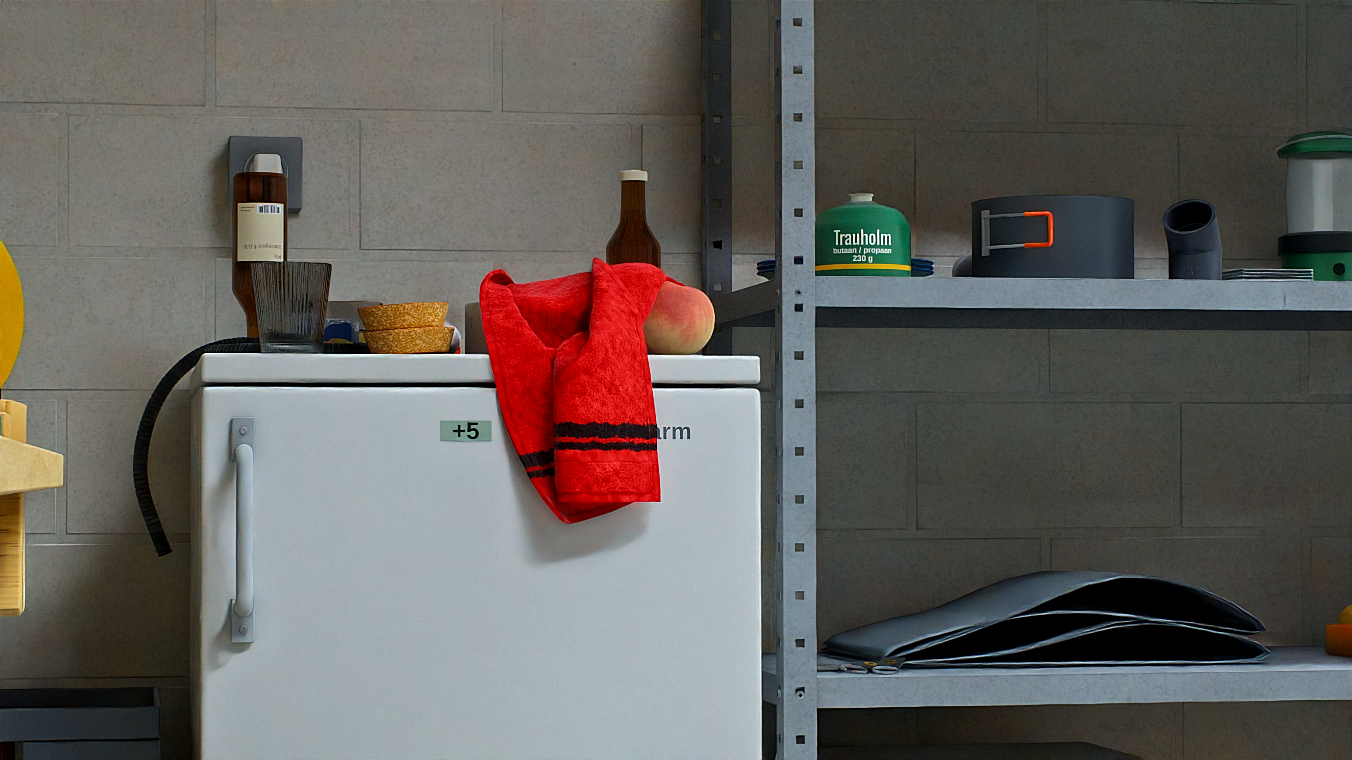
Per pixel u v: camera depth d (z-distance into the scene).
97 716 3.080
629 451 2.898
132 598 3.424
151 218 3.443
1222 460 3.664
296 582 2.868
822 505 3.572
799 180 3.120
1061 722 3.616
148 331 3.438
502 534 2.905
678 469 2.938
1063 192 3.639
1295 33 3.700
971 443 3.608
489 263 3.511
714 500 2.943
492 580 2.901
